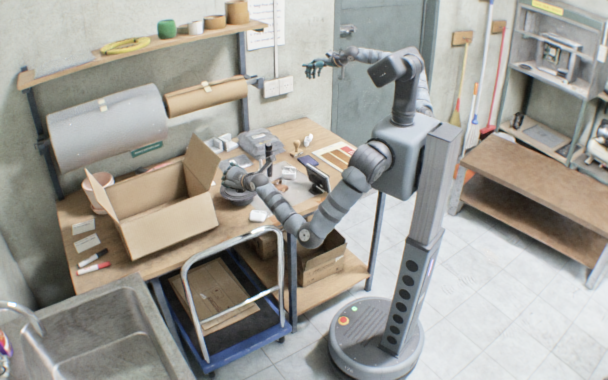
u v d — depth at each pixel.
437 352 1.923
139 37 1.499
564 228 2.430
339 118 2.645
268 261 2.286
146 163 1.912
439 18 2.573
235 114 2.073
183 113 1.667
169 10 1.612
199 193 1.553
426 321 2.094
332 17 2.105
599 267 2.059
